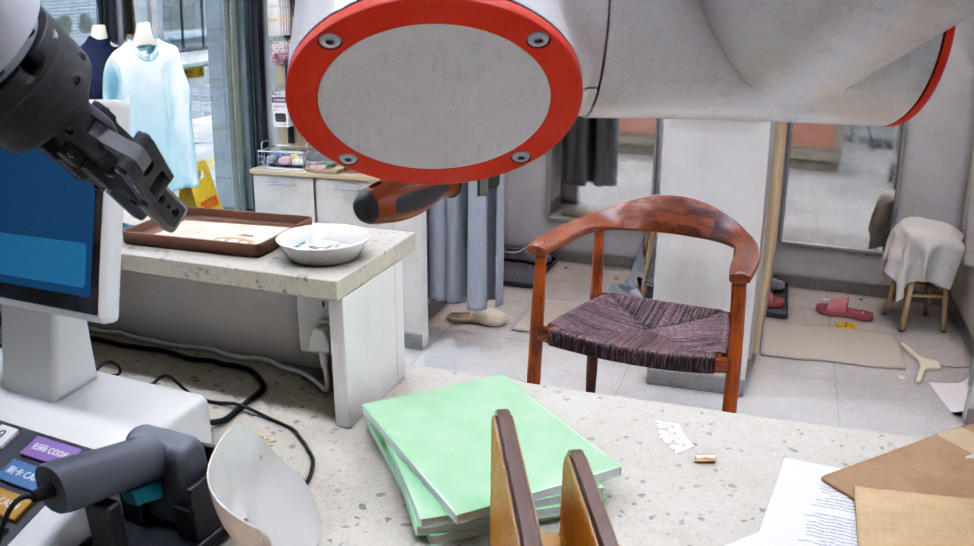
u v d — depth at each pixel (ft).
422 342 11.188
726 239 8.132
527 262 14.757
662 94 0.760
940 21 0.539
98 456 1.989
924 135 12.264
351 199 14.840
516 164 0.826
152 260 3.057
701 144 9.221
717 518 2.473
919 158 12.393
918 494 2.482
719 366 7.239
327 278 2.822
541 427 2.779
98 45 10.677
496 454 2.070
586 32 0.705
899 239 11.578
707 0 0.679
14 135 1.424
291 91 0.710
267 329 3.521
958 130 12.051
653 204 8.696
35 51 1.361
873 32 0.570
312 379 3.351
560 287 13.624
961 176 12.232
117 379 2.848
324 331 3.143
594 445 2.665
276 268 2.923
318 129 0.761
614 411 3.146
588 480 2.054
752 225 9.290
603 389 10.118
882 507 2.428
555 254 14.950
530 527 1.656
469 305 10.982
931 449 2.784
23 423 2.534
